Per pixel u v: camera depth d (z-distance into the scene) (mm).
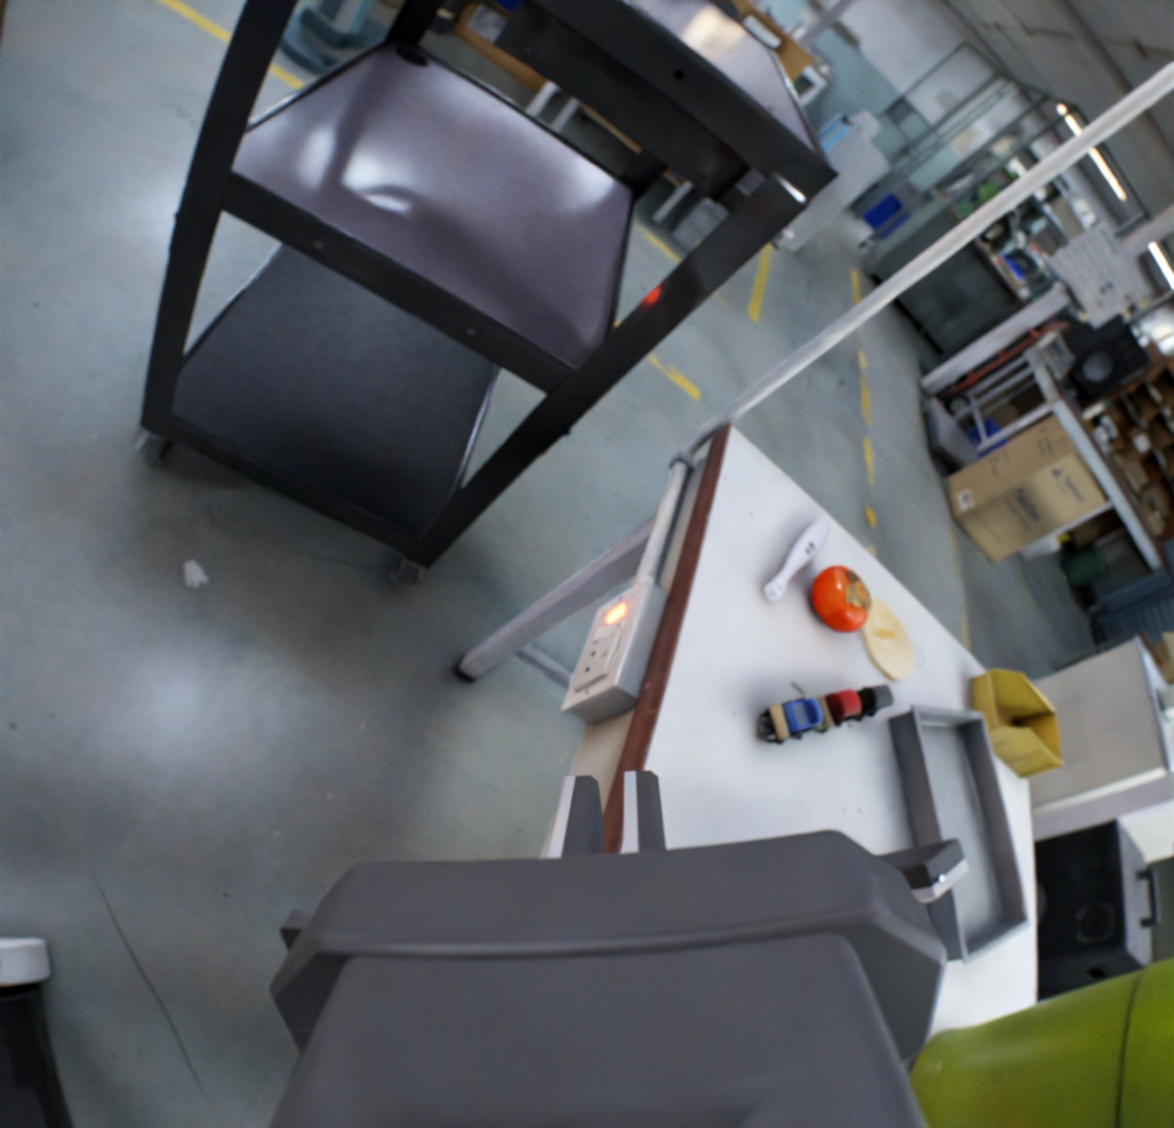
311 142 724
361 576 1258
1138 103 424
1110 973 1362
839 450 2903
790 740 614
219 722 974
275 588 1137
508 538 1527
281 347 1135
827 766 631
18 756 749
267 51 496
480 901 103
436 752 1189
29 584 858
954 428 4035
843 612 701
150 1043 678
